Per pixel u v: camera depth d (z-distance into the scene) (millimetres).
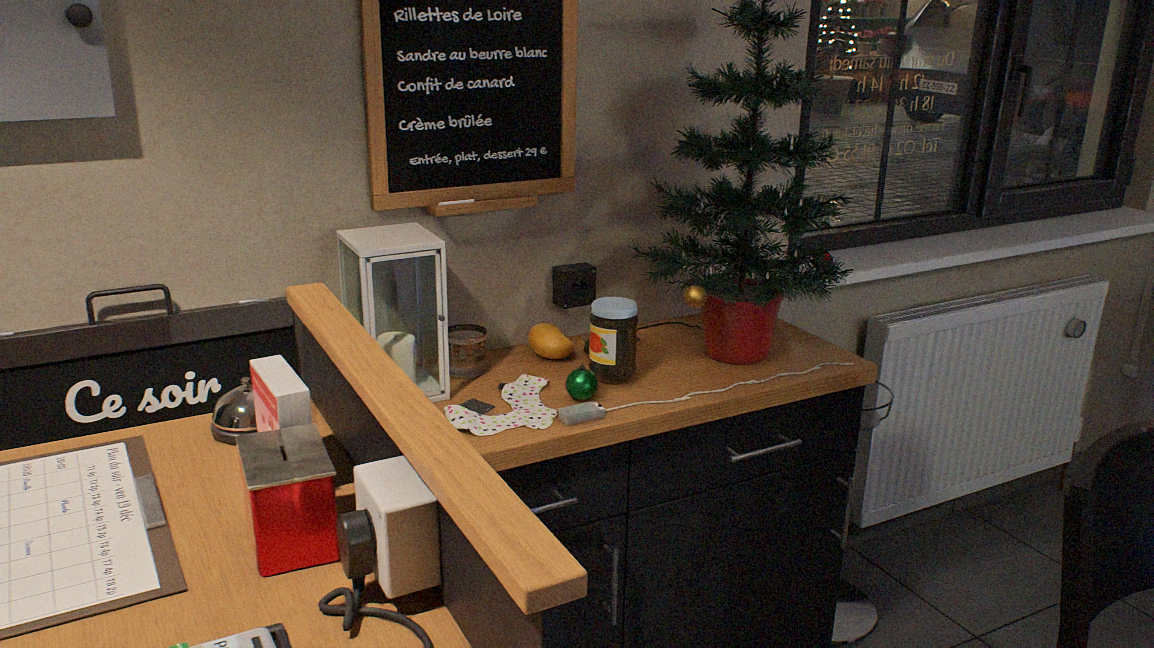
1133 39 2766
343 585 817
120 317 1644
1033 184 2765
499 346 2016
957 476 2749
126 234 1607
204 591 806
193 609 783
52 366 1570
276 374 949
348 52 1684
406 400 836
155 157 1591
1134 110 2817
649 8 1932
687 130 2067
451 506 688
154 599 794
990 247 2512
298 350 1743
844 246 2470
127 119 1554
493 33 1784
